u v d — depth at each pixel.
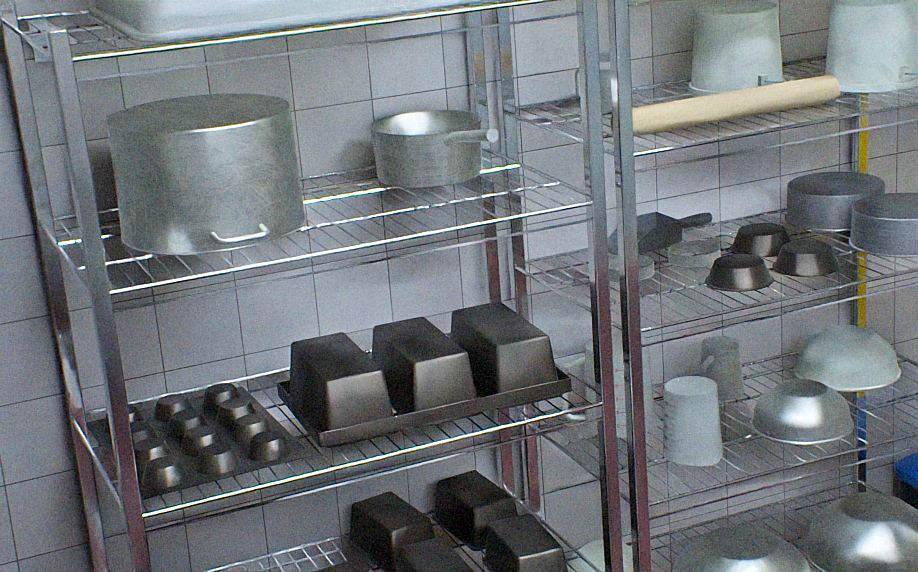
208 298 2.966
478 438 3.292
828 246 3.024
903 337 3.696
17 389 2.865
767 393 3.162
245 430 2.710
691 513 3.576
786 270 3.008
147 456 2.639
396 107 3.020
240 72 2.877
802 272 2.991
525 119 2.991
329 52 2.937
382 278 3.103
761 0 3.294
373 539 3.066
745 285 2.932
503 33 3.028
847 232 3.548
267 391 3.066
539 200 3.202
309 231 3.013
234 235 2.521
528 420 2.726
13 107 2.733
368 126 3.007
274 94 2.914
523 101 3.128
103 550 2.971
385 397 2.692
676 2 3.212
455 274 3.167
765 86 2.875
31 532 2.947
